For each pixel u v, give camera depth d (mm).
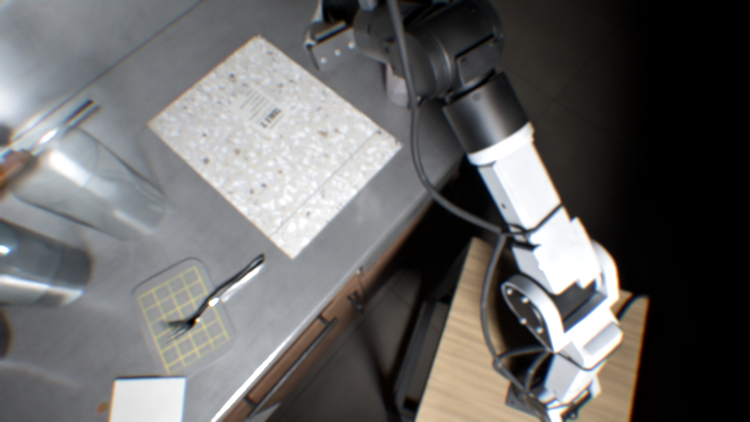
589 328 384
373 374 1456
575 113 1838
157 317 642
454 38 291
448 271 1030
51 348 626
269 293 659
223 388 610
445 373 703
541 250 342
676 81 1906
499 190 342
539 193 338
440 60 291
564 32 1997
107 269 669
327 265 676
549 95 1869
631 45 1975
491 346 477
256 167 732
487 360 711
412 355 1350
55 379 611
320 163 736
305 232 692
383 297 1549
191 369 616
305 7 864
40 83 720
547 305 358
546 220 339
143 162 736
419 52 294
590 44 1973
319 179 725
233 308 650
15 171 715
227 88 789
